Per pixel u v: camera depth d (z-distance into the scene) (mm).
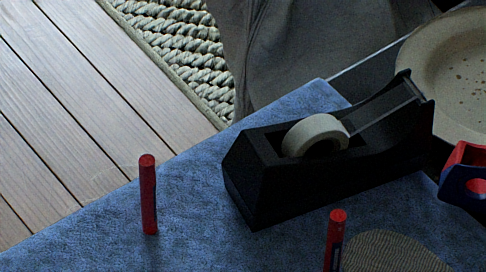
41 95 2173
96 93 2177
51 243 1079
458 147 1087
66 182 2069
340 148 1083
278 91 1558
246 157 1060
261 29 1558
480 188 1102
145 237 1084
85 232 1086
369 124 1079
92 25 2266
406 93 1088
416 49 1195
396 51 1215
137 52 2231
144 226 1079
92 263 1069
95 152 2104
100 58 2222
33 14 2280
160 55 2224
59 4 2294
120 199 1105
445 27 1212
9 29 2259
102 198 1110
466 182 1098
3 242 2001
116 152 2105
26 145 2111
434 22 1214
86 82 2191
